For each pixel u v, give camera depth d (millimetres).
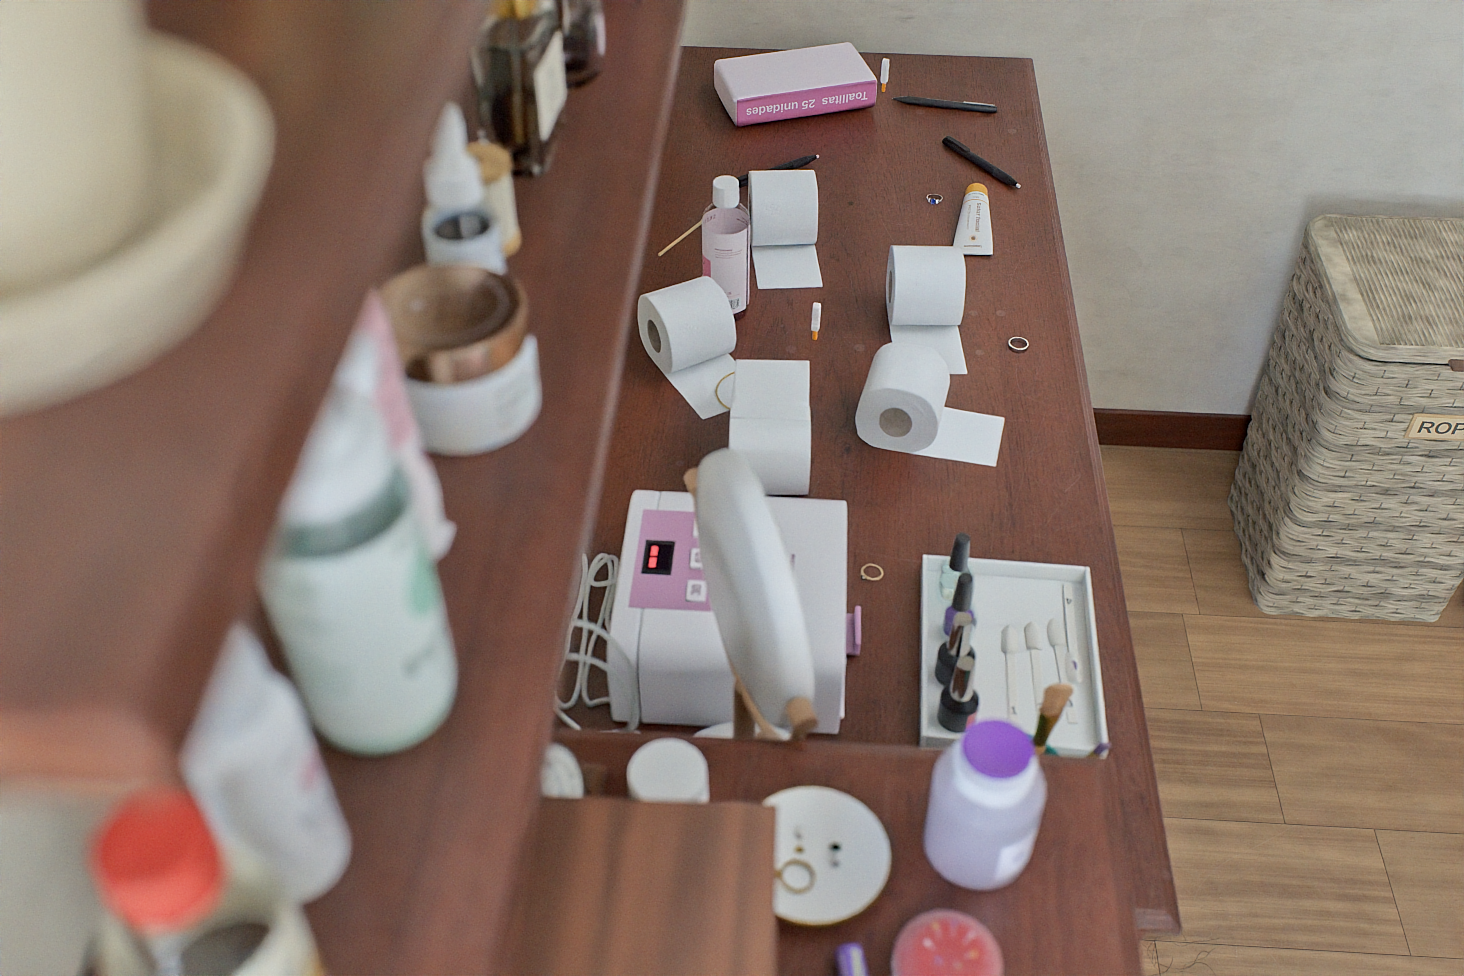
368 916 452
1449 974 1837
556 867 679
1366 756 2075
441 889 459
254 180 282
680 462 1409
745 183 1752
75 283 242
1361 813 2007
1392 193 2159
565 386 635
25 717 190
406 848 470
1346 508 2080
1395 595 2216
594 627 988
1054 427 1448
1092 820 846
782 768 871
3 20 206
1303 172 2143
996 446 1427
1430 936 1874
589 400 628
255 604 226
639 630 1141
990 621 1261
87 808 441
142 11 332
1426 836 1981
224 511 217
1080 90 2070
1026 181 1770
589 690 1210
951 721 1163
